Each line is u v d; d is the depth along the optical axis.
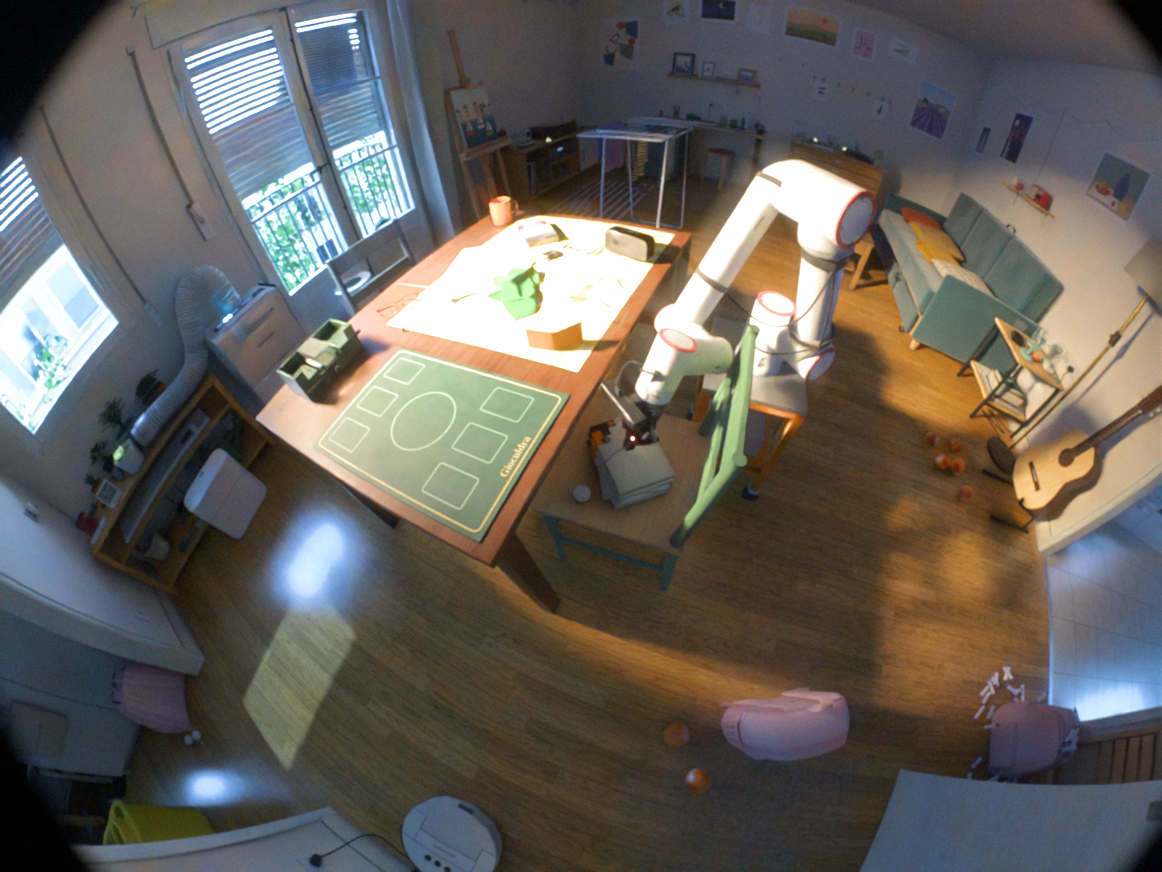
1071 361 1.103
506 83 2.412
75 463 0.613
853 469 1.492
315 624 1.101
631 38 2.697
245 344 1.225
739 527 1.358
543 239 1.127
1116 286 0.708
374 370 0.815
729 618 1.166
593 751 0.925
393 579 1.234
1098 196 0.679
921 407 1.711
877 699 0.943
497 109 2.514
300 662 1.005
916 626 1.074
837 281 0.625
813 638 1.102
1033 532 1.221
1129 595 0.836
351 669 1.022
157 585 0.930
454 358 0.825
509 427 0.702
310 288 1.780
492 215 1.247
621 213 3.032
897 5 1.186
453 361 0.815
